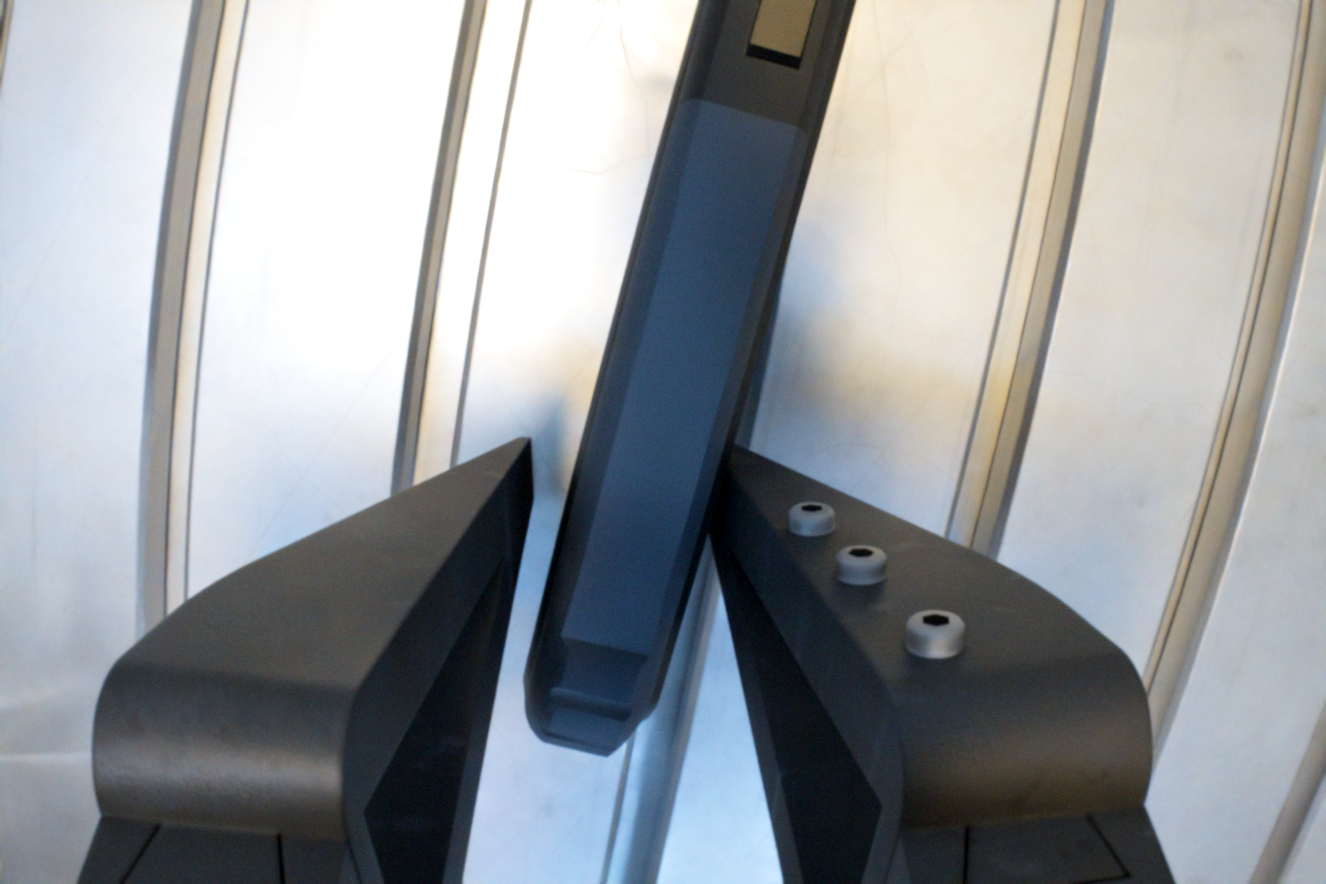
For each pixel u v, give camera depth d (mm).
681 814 199
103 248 173
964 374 181
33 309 174
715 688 193
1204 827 204
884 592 90
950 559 97
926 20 168
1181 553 190
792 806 107
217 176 172
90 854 66
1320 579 192
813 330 179
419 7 165
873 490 185
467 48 170
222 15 175
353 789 71
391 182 172
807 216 175
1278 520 189
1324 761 205
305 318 176
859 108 171
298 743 69
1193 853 205
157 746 69
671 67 169
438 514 110
